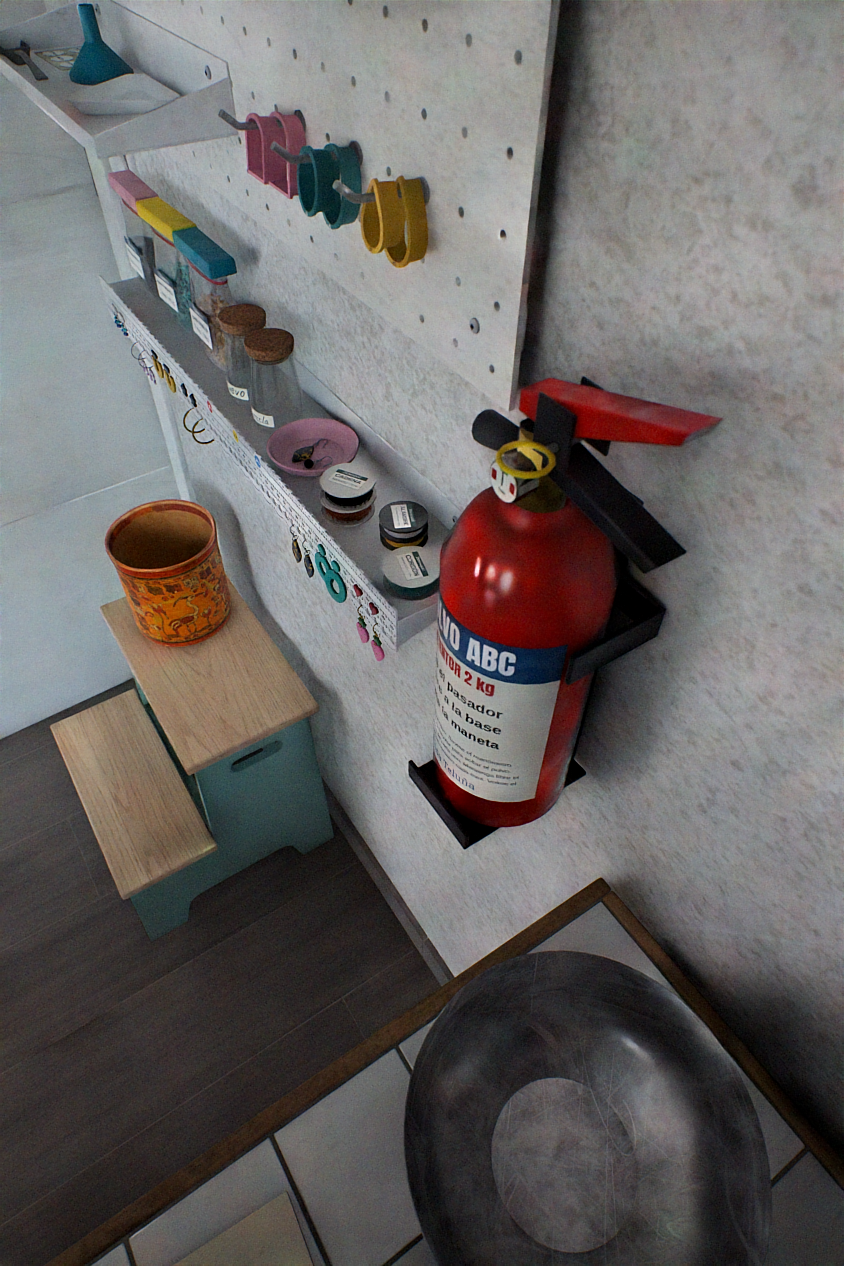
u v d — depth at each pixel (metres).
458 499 0.653
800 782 0.451
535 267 0.463
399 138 0.483
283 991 1.382
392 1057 0.567
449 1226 0.478
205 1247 0.490
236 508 1.294
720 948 0.593
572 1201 0.508
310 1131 0.537
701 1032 0.507
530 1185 0.514
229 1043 1.326
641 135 0.368
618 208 0.396
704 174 0.349
